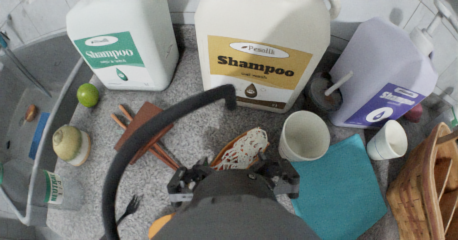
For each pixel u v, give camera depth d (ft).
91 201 0.885
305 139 1.028
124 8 0.633
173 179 0.615
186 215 0.234
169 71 1.202
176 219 0.234
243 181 0.404
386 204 0.926
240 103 1.166
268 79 0.902
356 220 0.884
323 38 0.622
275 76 0.871
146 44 0.849
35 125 2.195
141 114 1.040
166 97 1.235
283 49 0.706
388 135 0.996
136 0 0.650
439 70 0.928
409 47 0.543
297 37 0.638
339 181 1.002
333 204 0.937
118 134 1.099
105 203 0.194
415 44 0.531
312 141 0.971
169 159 1.017
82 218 0.822
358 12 0.901
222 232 0.174
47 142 1.054
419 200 0.617
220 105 1.221
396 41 0.570
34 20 0.990
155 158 1.047
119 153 0.212
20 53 1.360
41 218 0.840
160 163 1.036
